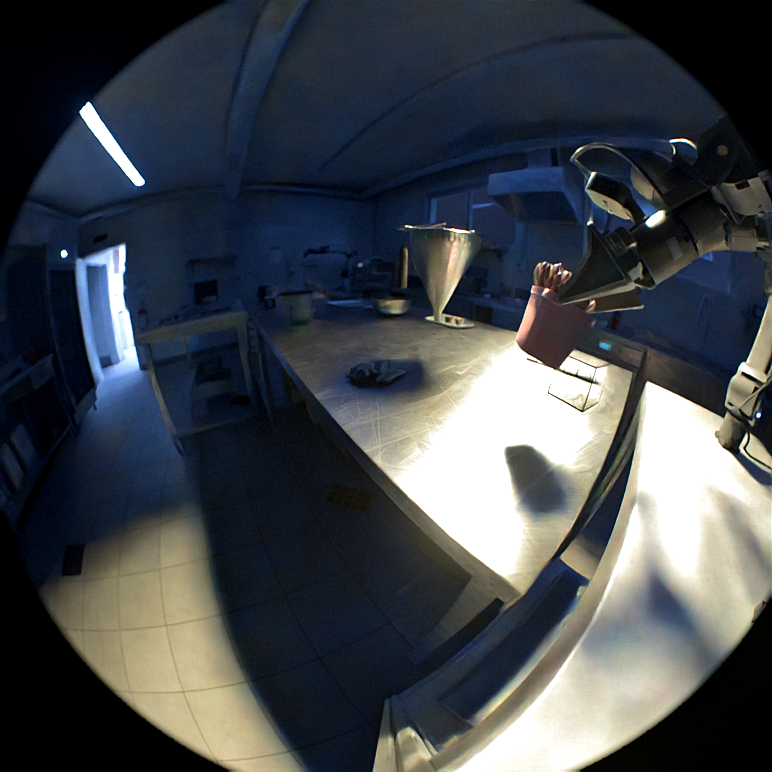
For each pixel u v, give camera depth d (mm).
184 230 2356
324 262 4074
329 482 1073
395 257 4086
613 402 369
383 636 591
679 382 980
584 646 59
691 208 76
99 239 1334
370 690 384
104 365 2616
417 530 868
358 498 979
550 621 440
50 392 697
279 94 913
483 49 510
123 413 1541
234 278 3216
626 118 615
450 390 387
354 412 314
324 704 306
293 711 251
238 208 2763
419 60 703
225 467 1287
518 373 475
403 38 485
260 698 259
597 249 157
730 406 179
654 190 108
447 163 2266
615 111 614
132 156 718
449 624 263
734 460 146
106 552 440
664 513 126
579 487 195
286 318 894
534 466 228
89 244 1232
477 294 2596
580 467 221
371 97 1167
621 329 1323
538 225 2090
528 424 302
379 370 389
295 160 2267
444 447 258
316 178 3021
